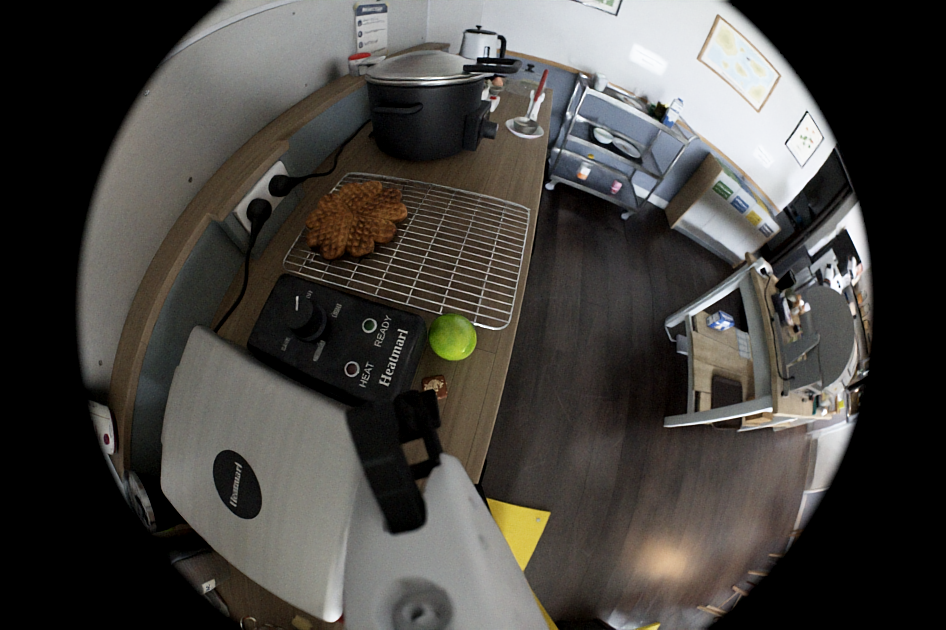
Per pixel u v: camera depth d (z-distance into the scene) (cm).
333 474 14.5
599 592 69.7
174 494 8.2
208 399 14.4
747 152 104.9
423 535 5.5
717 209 146.8
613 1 61.5
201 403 14.0
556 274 149.0
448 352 27.2
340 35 33.3
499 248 39.4
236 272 32.2
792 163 74.8
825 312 30.7
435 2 54.0
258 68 21.4
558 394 119.7
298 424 15.6
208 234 23.8
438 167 46.5
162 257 18.1
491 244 37.3
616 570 76.6
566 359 127.8
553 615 63.2
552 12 86.1
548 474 102.7
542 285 144.5
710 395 101.2
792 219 166.5
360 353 23.5
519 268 36.3
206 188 24.0
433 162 47.1
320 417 16.1
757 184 120.5
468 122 39.5
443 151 43.8
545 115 64.9
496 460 104.0
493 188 45.3
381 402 8.2
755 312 72.4
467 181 45.4
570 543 86.5
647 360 132.4
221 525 9.3
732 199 130.5
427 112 34.9
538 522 90.8
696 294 161.2
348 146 48.2
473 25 98.3
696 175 149.5
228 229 26.1
